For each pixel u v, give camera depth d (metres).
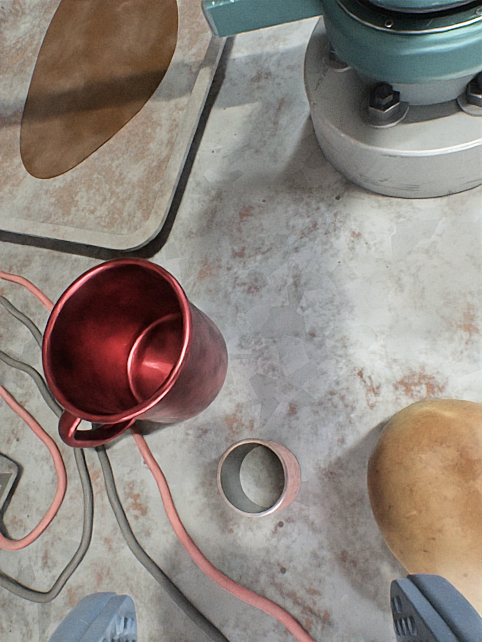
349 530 0.256
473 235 0.276
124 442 0.315
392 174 0.275
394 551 0.202
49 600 0.297
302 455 0.274
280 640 0.253
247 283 0.316
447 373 0.260
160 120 0.376
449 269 0.275
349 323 0.286
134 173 0.370
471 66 0.216
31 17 0.468
